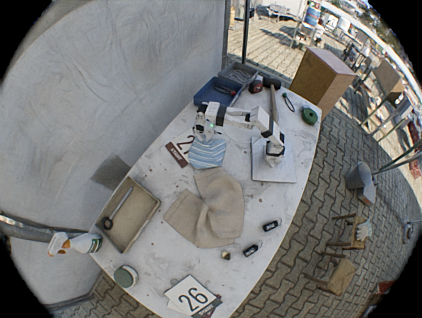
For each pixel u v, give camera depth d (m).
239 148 0.579
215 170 0.531
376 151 1.450
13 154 0.159
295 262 0.974
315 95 1.024
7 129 0.121
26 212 0.225
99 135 0.473
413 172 1.176
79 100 0.327
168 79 0.676
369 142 1.498
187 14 0.476
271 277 0.933
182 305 0.332
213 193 0.493
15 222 0.837
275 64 2.121
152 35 0.431
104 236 0.401
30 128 0.212
